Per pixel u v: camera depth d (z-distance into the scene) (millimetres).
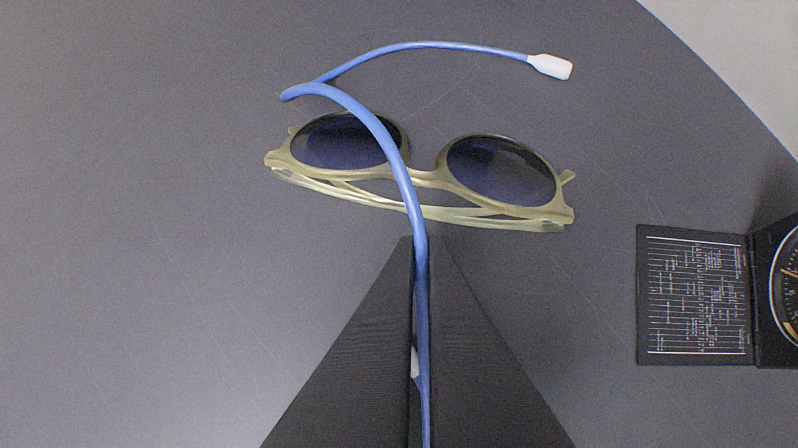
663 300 177
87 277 207
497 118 213
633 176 197
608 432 164
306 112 224
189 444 178
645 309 177
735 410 159
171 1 265
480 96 217
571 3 233
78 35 268
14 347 199
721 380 164
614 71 216
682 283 178
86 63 257
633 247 187
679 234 185
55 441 181
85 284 206
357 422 68
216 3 258
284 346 188
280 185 212
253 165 217
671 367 169
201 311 196
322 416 69
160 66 246
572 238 191
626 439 162
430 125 215
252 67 237
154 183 220
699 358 167
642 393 167
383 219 202
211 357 189
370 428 67
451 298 100
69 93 250
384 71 227
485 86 219
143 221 214
